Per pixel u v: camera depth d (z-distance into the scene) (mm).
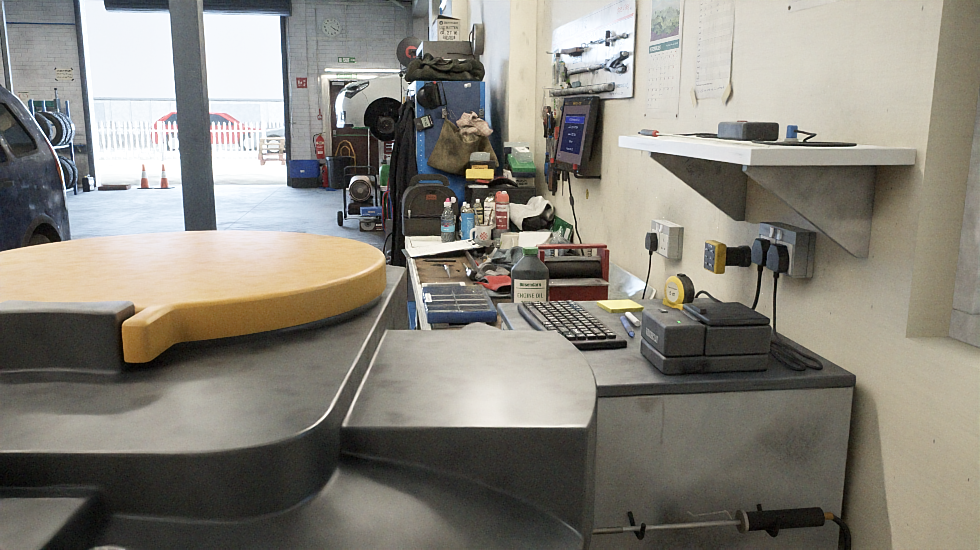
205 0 14753
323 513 574
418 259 3385
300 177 15569
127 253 1013
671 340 1287
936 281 1220
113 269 910
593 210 3027
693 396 1281
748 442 1310
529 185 3924
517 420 665
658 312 1372
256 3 14872
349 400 692
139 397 639
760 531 1346
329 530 559
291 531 551
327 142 15932
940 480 1161
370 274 920
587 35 3013
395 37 15707
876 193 1296
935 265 1214
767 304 1672
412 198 3963
